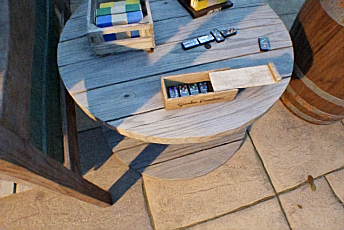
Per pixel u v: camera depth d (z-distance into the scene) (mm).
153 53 658
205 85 584
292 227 923
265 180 1024
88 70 624
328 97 901
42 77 928
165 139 536
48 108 888
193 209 961
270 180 1029
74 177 600
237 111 567
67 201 963
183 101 538
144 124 545
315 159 1073
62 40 683
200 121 552
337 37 728
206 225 930
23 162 364
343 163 1063
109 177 1020
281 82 615
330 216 945
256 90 600
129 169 1040
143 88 598
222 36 681
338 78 807
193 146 1050
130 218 938
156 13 746
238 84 550
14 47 462
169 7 763
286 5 1683
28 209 938
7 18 480
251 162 1065
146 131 537
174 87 579
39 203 953
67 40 688
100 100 578
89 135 1118
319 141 1121
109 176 1022
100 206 891
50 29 1117
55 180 476
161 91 594
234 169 1048
